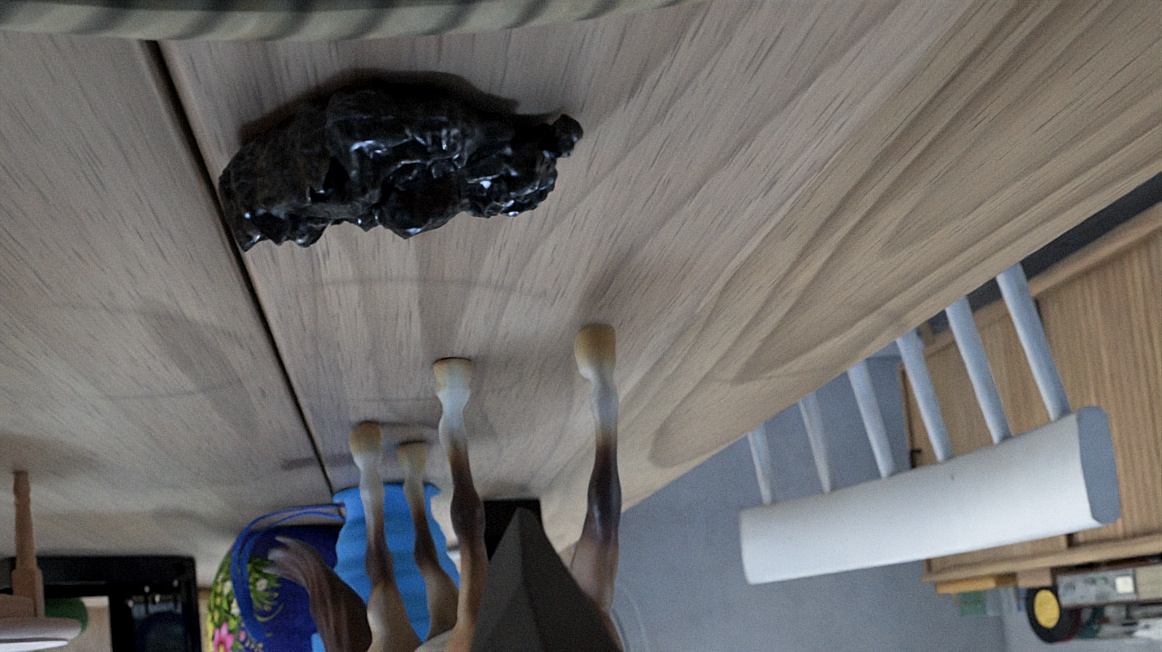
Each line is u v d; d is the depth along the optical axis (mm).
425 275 203
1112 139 176
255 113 137
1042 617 2315
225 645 522
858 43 137
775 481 2876
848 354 307
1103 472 538
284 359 250
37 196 153
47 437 297
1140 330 1890
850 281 237
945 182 186
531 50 130
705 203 183
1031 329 568
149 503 426
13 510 406
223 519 493
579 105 144
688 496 2784
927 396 688
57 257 175
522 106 143
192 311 208
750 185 178
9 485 358
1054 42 142
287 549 366
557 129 144
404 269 198
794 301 248
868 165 175
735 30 130
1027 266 2515
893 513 737
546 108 144
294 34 112
